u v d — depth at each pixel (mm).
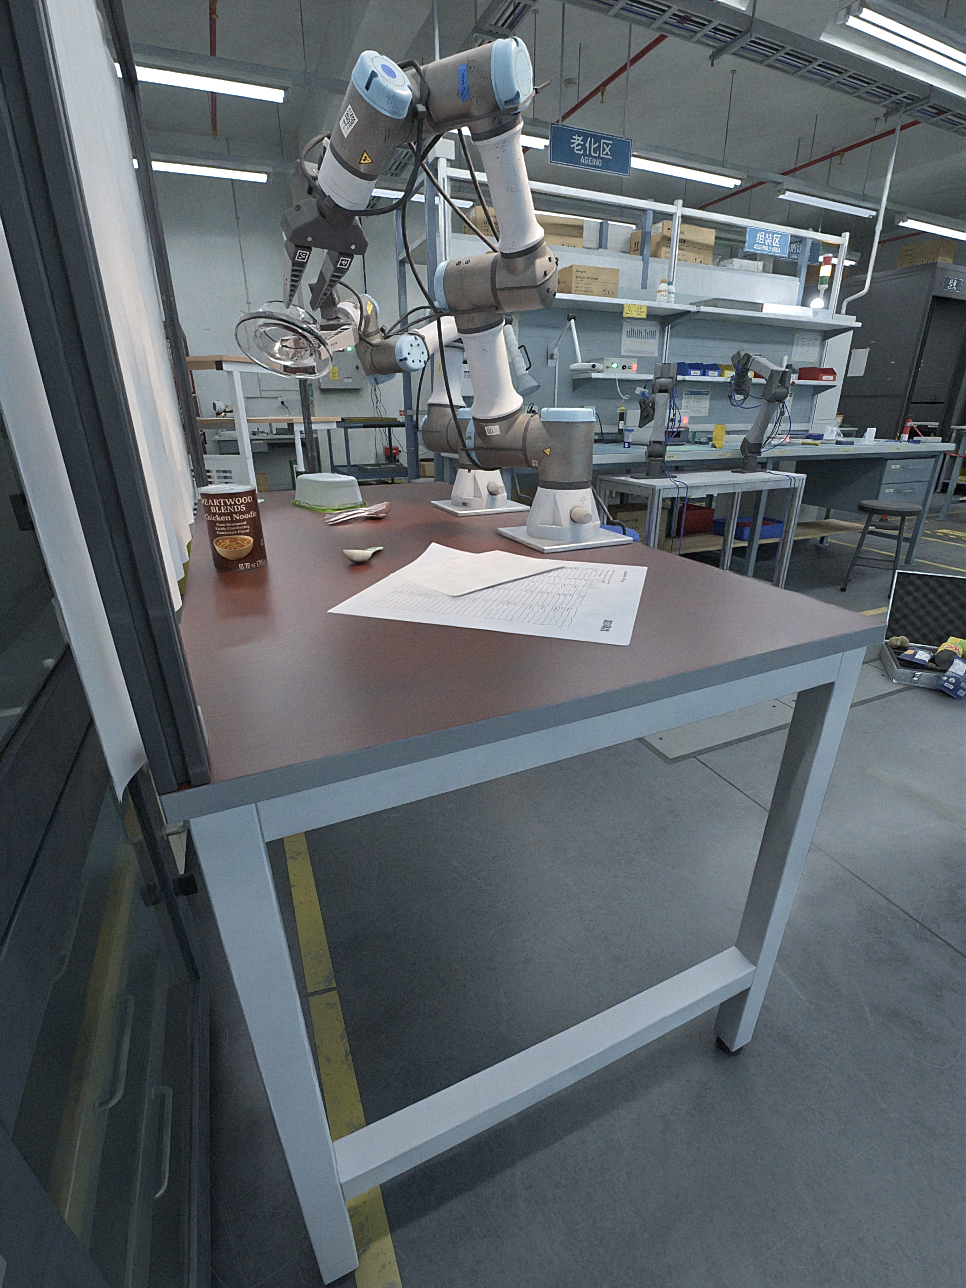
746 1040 888
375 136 608
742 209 6063
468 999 989
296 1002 458
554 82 4079
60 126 221
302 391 1496
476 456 988
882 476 3314
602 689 465
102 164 656
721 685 538
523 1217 711
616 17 2583
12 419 255
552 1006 976
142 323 836
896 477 3358
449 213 2489
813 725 655
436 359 1258
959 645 2138
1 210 223
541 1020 954
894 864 1272
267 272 5367
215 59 2814
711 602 671
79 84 607
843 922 1129
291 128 4727
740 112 4475
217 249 5146
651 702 505
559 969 1042
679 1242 686
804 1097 836
